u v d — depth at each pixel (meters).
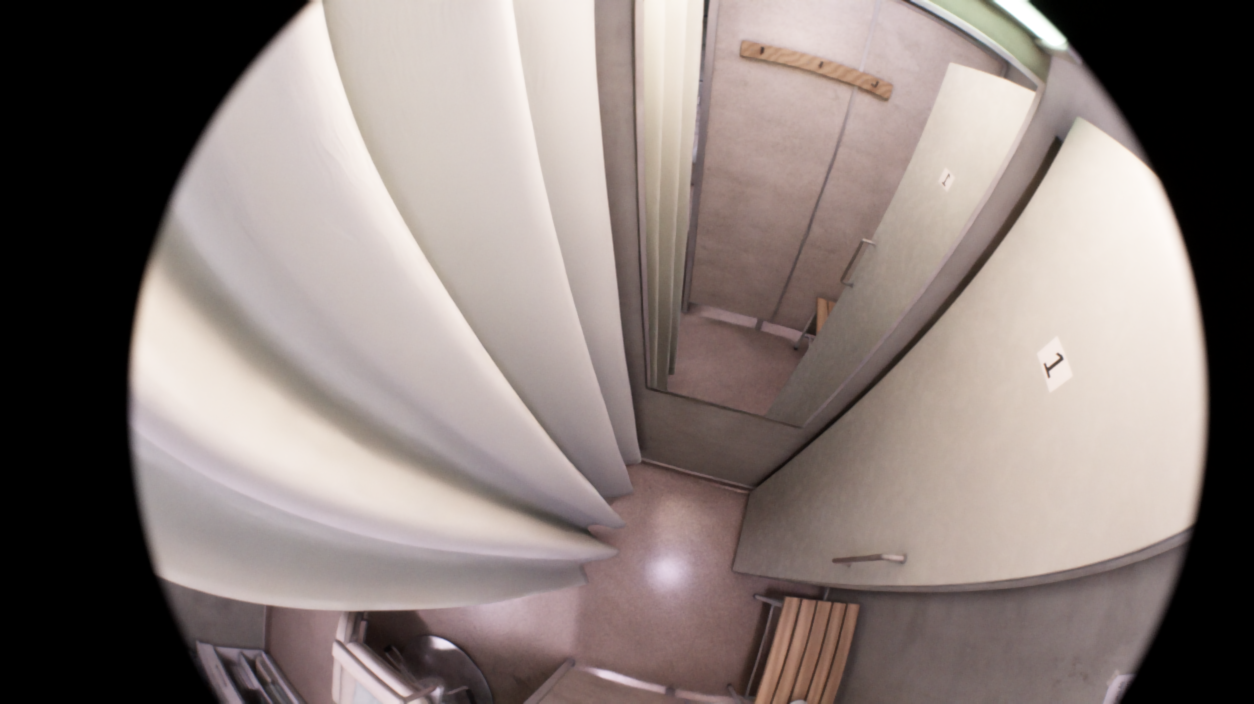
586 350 0.472
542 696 0.786
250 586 0.067
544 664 1.219
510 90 0.145
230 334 0.073
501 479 0.565
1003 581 0.186
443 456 0.398
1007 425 0.235
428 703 0.663
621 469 1.042
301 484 0.088
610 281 0.514
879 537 0.444
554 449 0.434
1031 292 0.201
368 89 0.091
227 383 0.051
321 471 0.105
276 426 0.081
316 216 0.078
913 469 0.410
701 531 1.563
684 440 1.262
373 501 0.143
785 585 1.438
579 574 1.163
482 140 0.173
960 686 0.385
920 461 0.397
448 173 0.188
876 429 0.560
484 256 0.277
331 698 0.759
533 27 0.148
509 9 0.085
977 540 0.237
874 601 0.957
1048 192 0.137
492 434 0.338
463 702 1.014
